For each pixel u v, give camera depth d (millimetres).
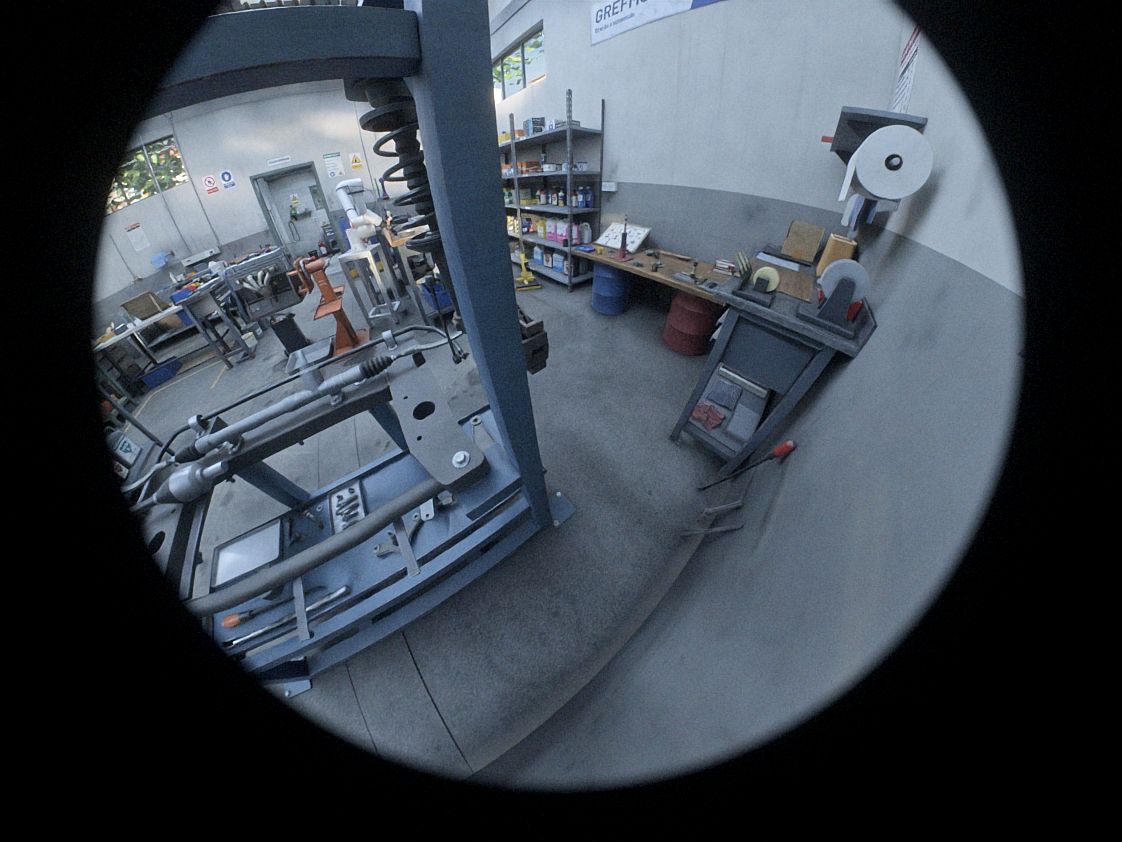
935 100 224
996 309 98
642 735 155
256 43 63
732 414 1123
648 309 2416
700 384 951
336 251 5919
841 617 118
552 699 397
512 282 276
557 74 2106
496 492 475
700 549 719
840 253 758
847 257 739
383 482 716
